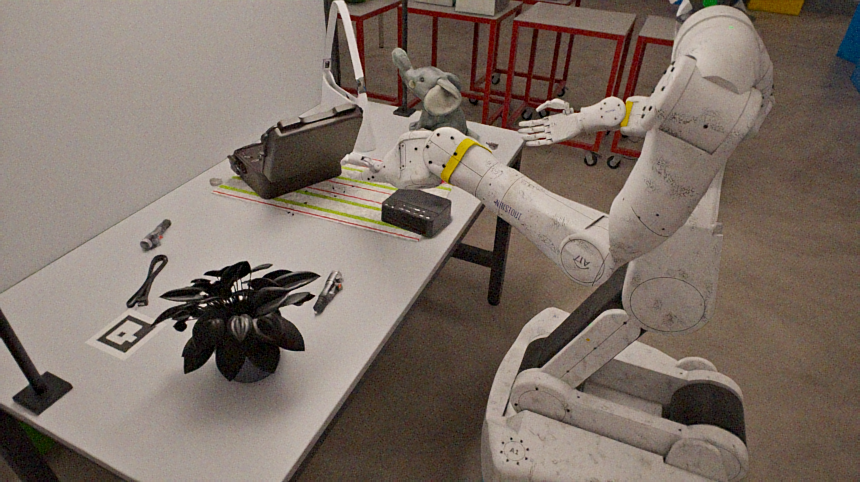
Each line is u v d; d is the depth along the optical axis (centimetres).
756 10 683.6
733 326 200.6
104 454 74.3
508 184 85.3
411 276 108.9
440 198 125.0
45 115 100.1
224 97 141.9
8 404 80.4
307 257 112.9
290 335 80.0
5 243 99.2
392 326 97.4
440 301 207.2
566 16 288.0
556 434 117.2
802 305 211.6
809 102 405.9
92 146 110.6
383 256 114.1
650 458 113.0
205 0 127.7
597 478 108.9
